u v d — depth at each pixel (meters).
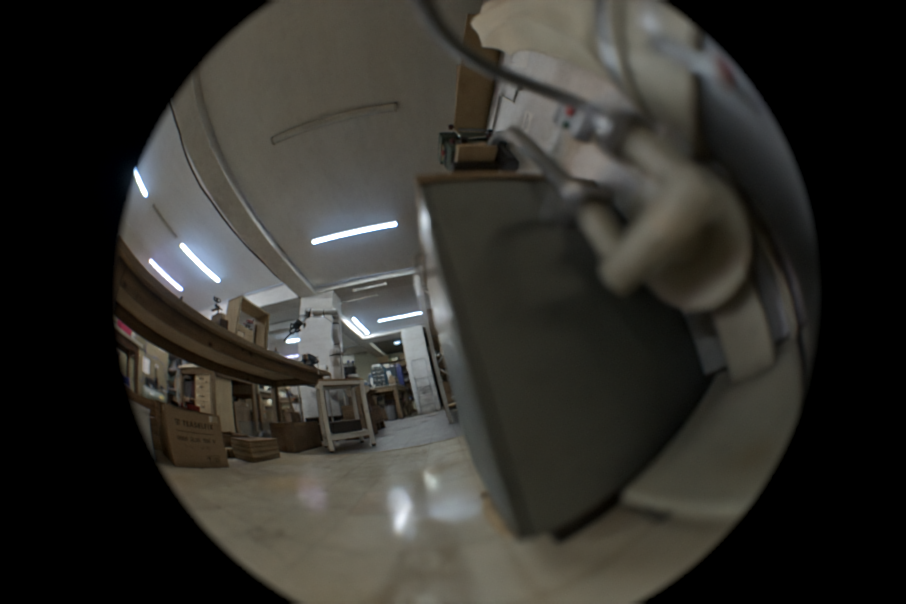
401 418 4.126
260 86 0.509
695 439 0.139
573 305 0.329
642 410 0.249
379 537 0.225
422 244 0.625
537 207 0.442
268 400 7.284
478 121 1.163
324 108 1.035
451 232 0.372
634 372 0.282
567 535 0.158
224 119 0.489
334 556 0.120
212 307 2.417
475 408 0.246
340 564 0.102
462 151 0.684
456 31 0.753
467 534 0.239
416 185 0.439
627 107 0.137
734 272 0.137
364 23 0.489
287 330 3.968
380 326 5.265
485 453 0.242
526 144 0.393
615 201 0.529
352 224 2.290
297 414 3.930
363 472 0.707
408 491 0.494
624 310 0.339
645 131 0.147
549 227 0.414
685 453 0.131
